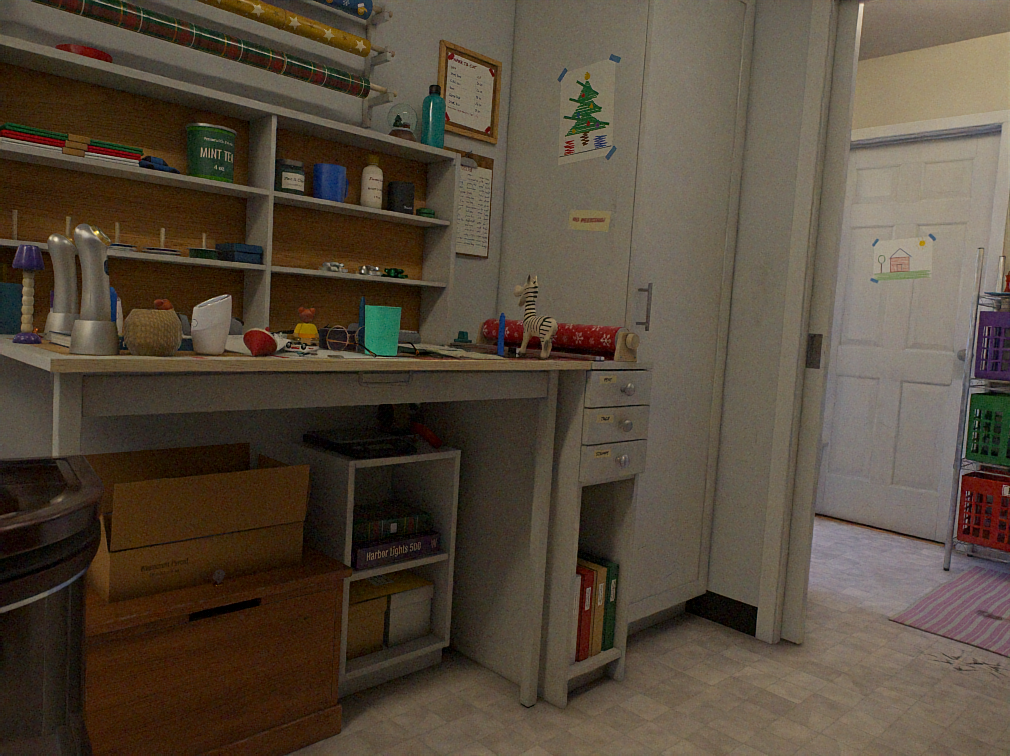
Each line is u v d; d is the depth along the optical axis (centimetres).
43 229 161.2
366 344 153.3
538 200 241.7
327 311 210.3
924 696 215.6
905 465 392.3
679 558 248.2
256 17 179.7
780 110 242.5
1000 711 209.8
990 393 351.9
